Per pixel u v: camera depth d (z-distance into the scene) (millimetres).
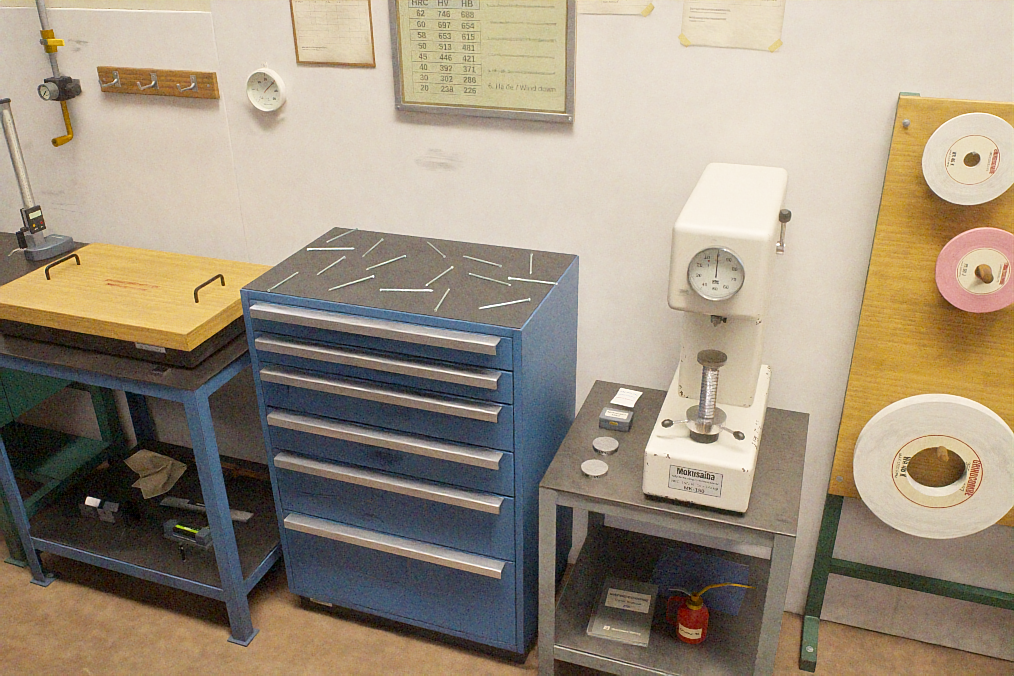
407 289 2038
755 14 1854
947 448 1985
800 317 2108
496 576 2146
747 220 1634
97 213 2723
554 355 2140
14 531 2666
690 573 2380
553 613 2113
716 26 1890
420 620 2359
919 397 1991
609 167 2107
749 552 2450
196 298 2217
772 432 2131
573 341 2301
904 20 1766
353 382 2063
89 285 2333
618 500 1904
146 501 2697
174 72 2386
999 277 1814
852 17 1795
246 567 2427
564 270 2137
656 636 2182
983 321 1906
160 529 2577
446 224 2324
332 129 2316
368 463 2174
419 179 2294
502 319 1900
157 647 2410
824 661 2332
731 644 2155
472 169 2230
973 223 1828
